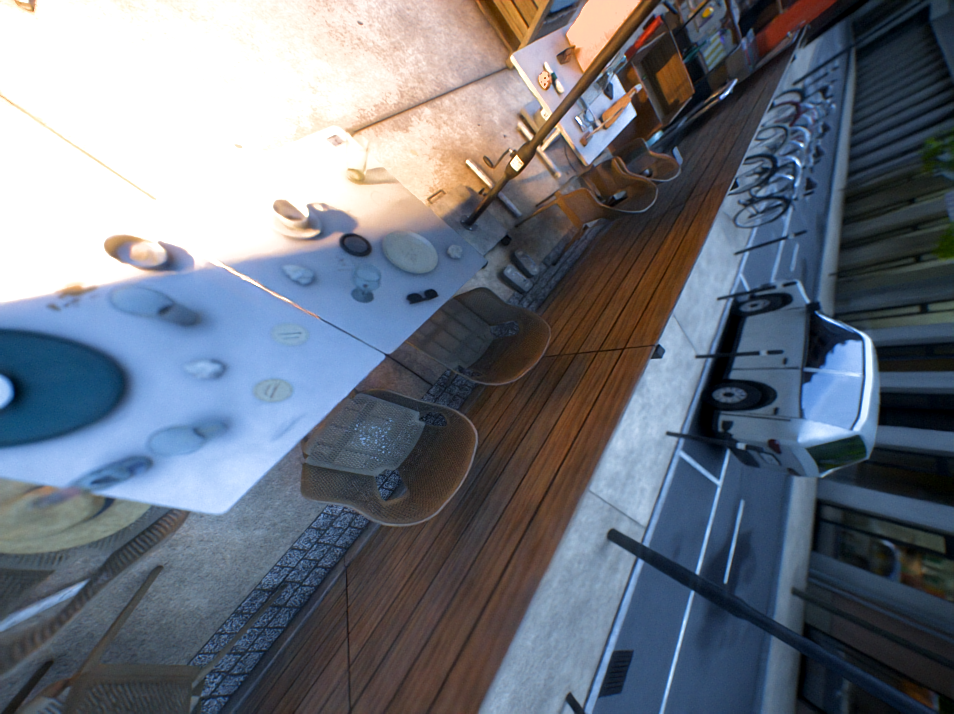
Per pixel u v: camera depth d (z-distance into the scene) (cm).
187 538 111.2
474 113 194.4
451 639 70.8
